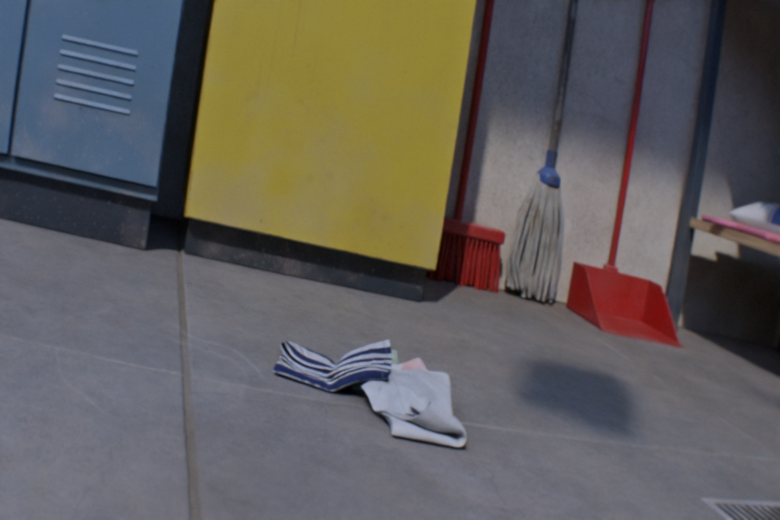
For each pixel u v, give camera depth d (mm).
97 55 1496
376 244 1691
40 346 944
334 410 989
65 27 1479
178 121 1996
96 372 906
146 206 1581
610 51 2190
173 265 1533
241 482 740
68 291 1187
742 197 2332
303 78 1624
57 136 1499
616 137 2222
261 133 1621
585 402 1281
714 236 2326
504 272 2202
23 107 1481
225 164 1615
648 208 2268
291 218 1652
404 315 1602
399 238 1699
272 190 1638
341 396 1046
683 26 2227
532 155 2179
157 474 711
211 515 666
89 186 1537
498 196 2174
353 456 864
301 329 1317
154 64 1519
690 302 2334
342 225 1673
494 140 2154
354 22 1630
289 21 1606
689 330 2315
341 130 1650
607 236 2251
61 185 1546
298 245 1698
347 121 1651
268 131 1623
